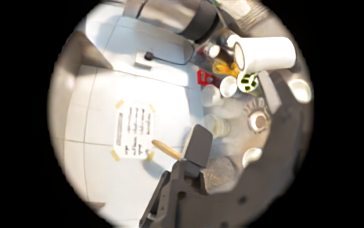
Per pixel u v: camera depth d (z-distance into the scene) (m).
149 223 0.067
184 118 0.594
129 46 0.535
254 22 0.397
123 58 0.503
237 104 0.486
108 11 0.507
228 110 0.523
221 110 0.557
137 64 0.521
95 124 0.377
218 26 0.447
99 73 0.426
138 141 0.447
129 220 0.321
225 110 0.537
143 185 0.405
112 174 0.359
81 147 0.325
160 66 0.603
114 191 0.340
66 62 0.231
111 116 0.417
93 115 0.380
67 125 0.313
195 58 0.628
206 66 0.685
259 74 0.063
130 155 0.415
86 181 0.297
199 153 0.100
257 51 0.256
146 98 0.516
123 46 0.517
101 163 0.350
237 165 0.437
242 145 0.437
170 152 0.362
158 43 0.641
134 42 0.557
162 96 0.562
